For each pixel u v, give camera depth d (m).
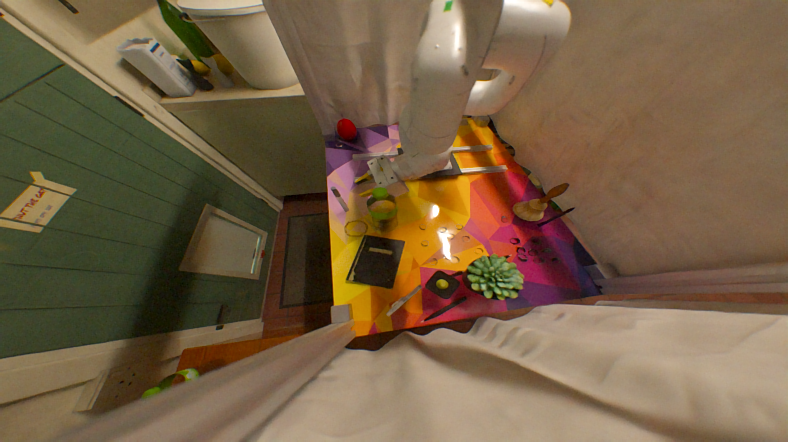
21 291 0.420
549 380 0.156
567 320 0.346
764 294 1.173
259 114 0.832
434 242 0.544
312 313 1.131
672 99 0.341
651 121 0.369
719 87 0.293
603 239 0.491
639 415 0.127
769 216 0.276
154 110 0.724
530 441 0.107
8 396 0.378
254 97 0.766
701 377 0.129
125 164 0.631
